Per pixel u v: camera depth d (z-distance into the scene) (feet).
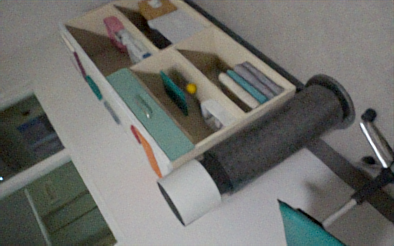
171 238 6.485
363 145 6.371
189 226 6.581
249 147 5.677
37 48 10.454
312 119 5.958
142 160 7.600
